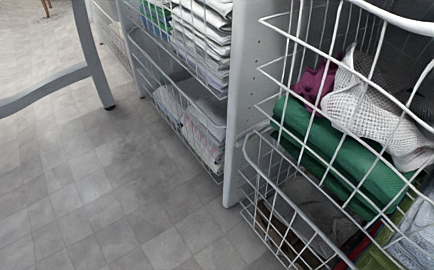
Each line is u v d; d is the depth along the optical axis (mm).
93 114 985
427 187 329
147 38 895
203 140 720
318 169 372
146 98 1056
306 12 378
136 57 916
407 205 438
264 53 380
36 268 569
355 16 475
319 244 543
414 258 263
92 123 950
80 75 834
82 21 720
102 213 701
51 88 790
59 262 583
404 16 564
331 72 335
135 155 846
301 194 638
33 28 1706
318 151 352
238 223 688
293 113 358
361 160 299
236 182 633
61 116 977
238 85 392
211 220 693
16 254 594
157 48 911
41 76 1192
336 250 356
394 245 278
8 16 1858
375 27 570
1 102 706
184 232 669
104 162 824
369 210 320
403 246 271
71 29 1584
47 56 1341
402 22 158
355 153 306
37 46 1463
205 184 771
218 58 460
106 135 908
